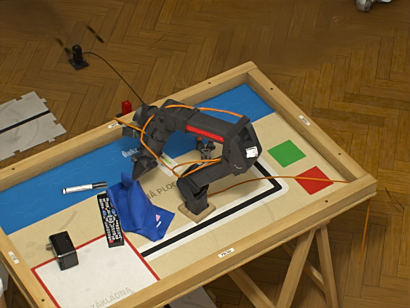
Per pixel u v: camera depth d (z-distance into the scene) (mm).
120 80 4673
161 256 3122
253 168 3372
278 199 3281
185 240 3165
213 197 3285
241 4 5055
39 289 2979
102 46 4833
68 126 4470
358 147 4396
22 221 3210
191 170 3131
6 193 3288
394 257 3993
